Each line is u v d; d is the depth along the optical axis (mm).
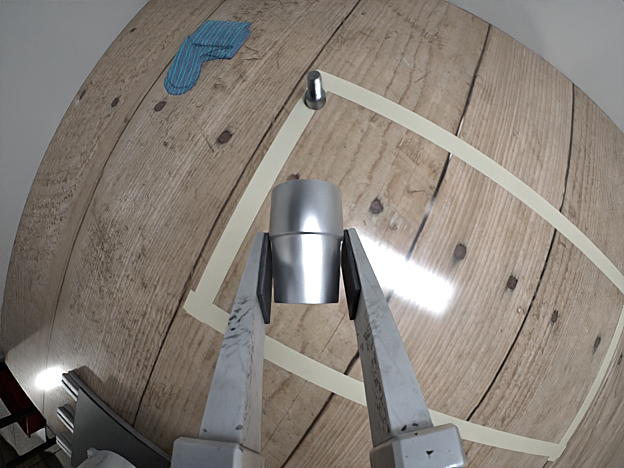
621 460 233
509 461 292
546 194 335
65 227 390
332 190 102
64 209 394
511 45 363
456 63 366
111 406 352
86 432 314
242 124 378
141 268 369
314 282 92
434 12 379
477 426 309
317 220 96
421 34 375
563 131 341
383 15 384
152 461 302
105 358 361
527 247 331
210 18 410
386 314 77
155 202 377
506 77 357
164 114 392
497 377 316
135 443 307
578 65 302
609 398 277
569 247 323
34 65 284
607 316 301
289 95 377
